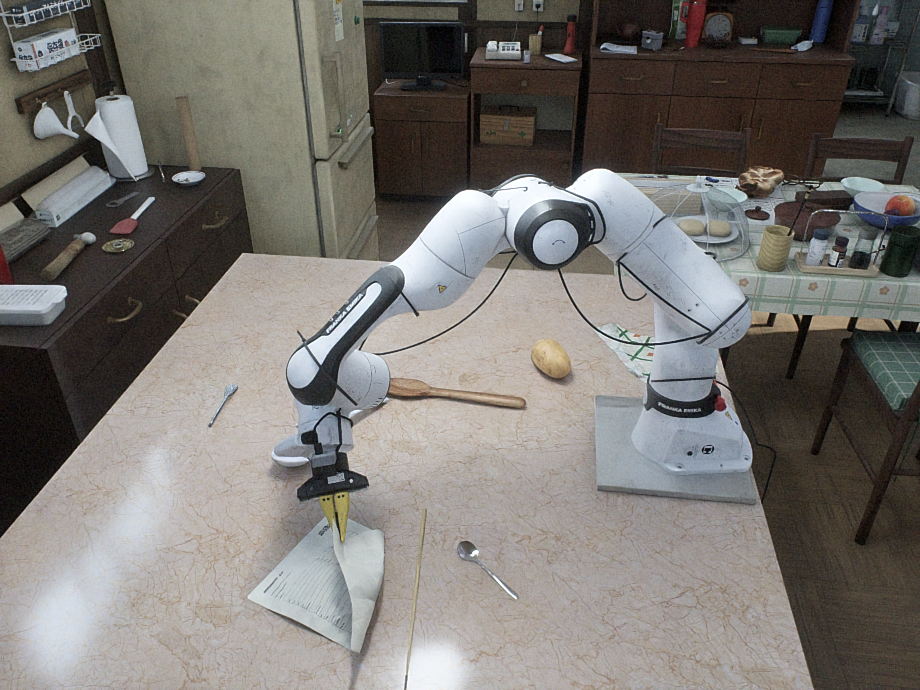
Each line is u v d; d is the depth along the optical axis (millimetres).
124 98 2413
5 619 1149
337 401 1182
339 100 2544
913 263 2185
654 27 4148
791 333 3268
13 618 1150
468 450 1473
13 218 2087
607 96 3924
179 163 2712
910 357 2225
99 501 1359
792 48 3855
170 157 2704
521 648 1105
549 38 4266
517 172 4287
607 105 3948
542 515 1327
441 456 1458
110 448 1480
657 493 1363
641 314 1908
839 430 2716
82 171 2387
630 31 3972
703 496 1352
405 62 4226
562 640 1116
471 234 1112
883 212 2468
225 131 2623
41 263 1985
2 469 1874
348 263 2151
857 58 6112
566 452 1467
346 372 1163
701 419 1370
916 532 2306
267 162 2665
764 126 3901
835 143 2909
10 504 1943
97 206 2308
